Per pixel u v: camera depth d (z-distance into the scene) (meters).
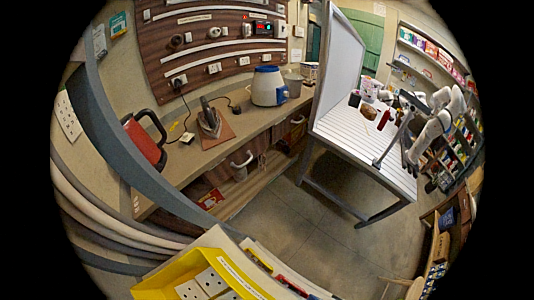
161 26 0.232
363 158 0.535
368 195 1.035
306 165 0.925
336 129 0.703
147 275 0.087
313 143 0.751
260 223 0.963
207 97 0.691
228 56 0.601
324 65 0.424
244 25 0.508
